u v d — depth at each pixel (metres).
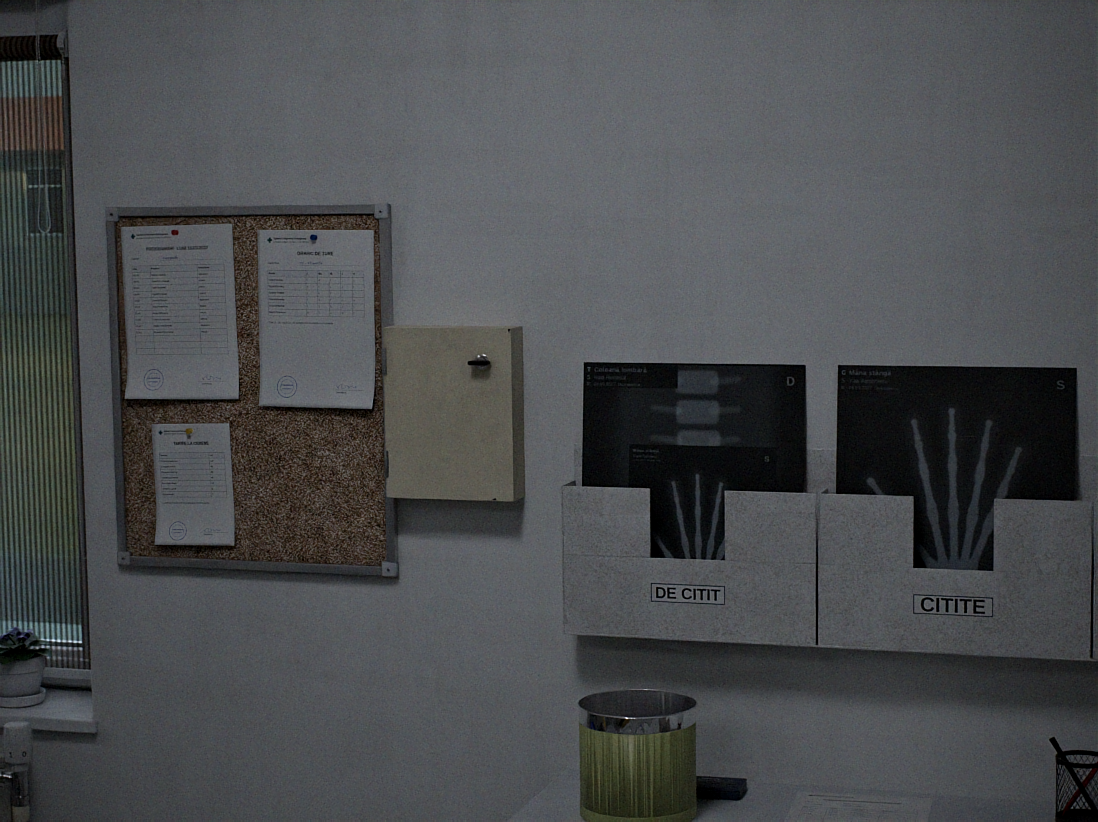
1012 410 3.273
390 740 3.651
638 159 3.418
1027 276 3.254
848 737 3.409
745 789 3.403
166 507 3.721
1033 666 3.310
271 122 3.603
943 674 3.353
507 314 3.511
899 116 3.288
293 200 3.605
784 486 3.379
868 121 3.303
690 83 3.381
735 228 3.382
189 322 3.671
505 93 3.474
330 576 3.654
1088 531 3.191
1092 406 3.244
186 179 3.661
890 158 3.298
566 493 3.432
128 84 3.676
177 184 3.667
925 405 3.313
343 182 3.575
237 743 3.739
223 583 3.716
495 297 3.514
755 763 3.460
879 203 3.310
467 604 3.583
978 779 3.353
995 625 3.246
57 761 3.853
